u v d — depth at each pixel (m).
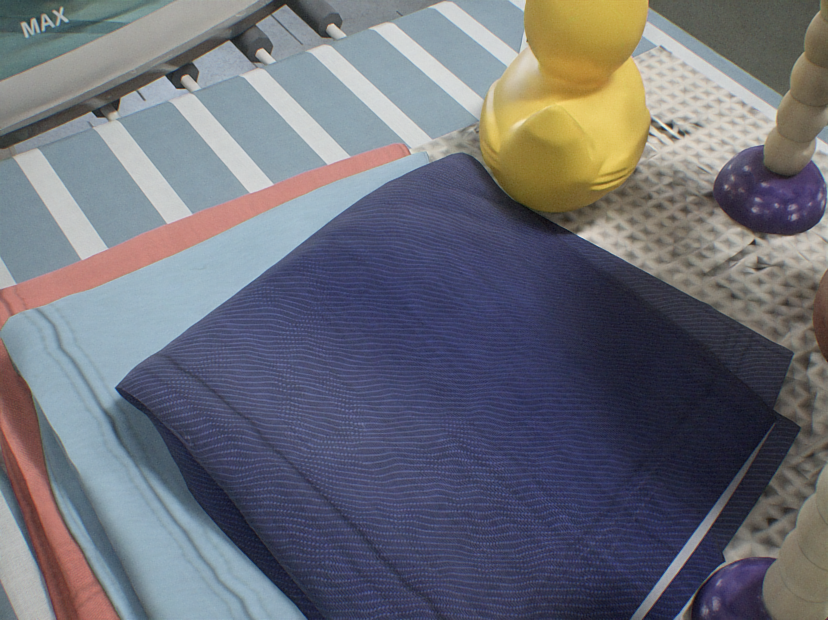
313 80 0.440
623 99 0.368
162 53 0.461
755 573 0.271
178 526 0.274
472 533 0.272
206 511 0.277
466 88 0.439
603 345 0.324
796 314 0.356
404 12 2.048
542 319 0.325
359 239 0.323
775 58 1.669
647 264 0.370
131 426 0.292
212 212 0.363
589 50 0.345
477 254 0.337
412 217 0.335
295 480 0.266
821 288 0.339
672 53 0.458
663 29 0.473
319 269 0.313
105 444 0.283
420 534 0.268
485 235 0.347
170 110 0.424
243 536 0.271
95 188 0.391
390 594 0.255
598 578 0.273
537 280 0.340
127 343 0.305
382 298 0.314
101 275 0.342
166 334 0.311
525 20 0.357
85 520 0.279
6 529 0.294
